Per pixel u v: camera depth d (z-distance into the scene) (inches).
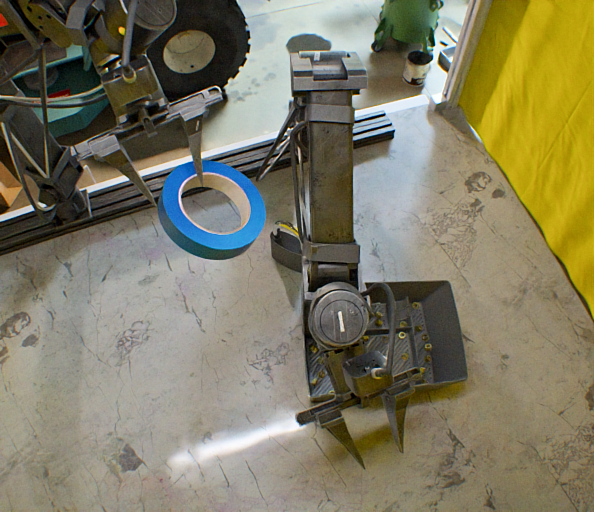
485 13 34.64
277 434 31.07
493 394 32.03
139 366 33.07
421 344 33.49
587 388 32.01
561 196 34.37
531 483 29.32
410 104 43.86
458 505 28.89
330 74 24.62
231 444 30.79
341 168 23.93
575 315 34.48
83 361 33.19
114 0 17.45
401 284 32.82
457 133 42.18
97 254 36.96
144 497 29.23
